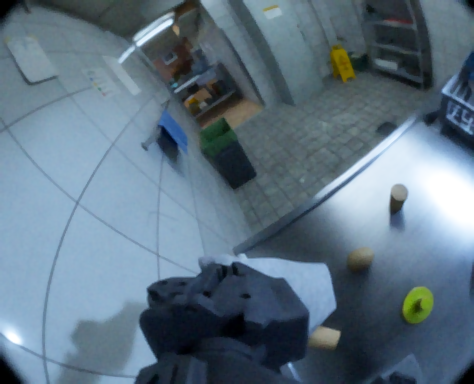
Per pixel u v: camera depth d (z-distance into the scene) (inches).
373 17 47.41
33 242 4.43
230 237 35.15
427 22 24.13
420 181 10.57
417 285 6.89
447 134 10.61
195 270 17.48
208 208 34.00
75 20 13.66
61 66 10.13
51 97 8.45
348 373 5.74
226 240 32.01
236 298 2.25
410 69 54.29
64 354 2.46
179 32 101.02
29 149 5.71
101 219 10.23
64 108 10.08
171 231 18.13
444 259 6.34
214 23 69.52
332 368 6.56
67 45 11.38
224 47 90.65
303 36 68.35
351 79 87.00
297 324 2.04
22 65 4.08
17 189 4.31
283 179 66.23
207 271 4.77
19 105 4.72
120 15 30.91
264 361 1.98
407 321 5.66
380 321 7.08
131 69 36.93
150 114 33.47
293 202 58.00
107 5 20.70
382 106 61.95
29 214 4.77
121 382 3.66
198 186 36.51
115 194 13.06
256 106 118.53
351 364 6.12
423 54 42.33
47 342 2.12
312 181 59.17
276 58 74.92
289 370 7.44
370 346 6.32
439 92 13.36
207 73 123.46
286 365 7.79
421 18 25.61
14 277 2.42
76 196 8.88
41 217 5.54
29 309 2.35
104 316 6.09
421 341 4.18
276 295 2.66
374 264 9.71
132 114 24.77
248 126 104.80
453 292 4.48
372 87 73.12
